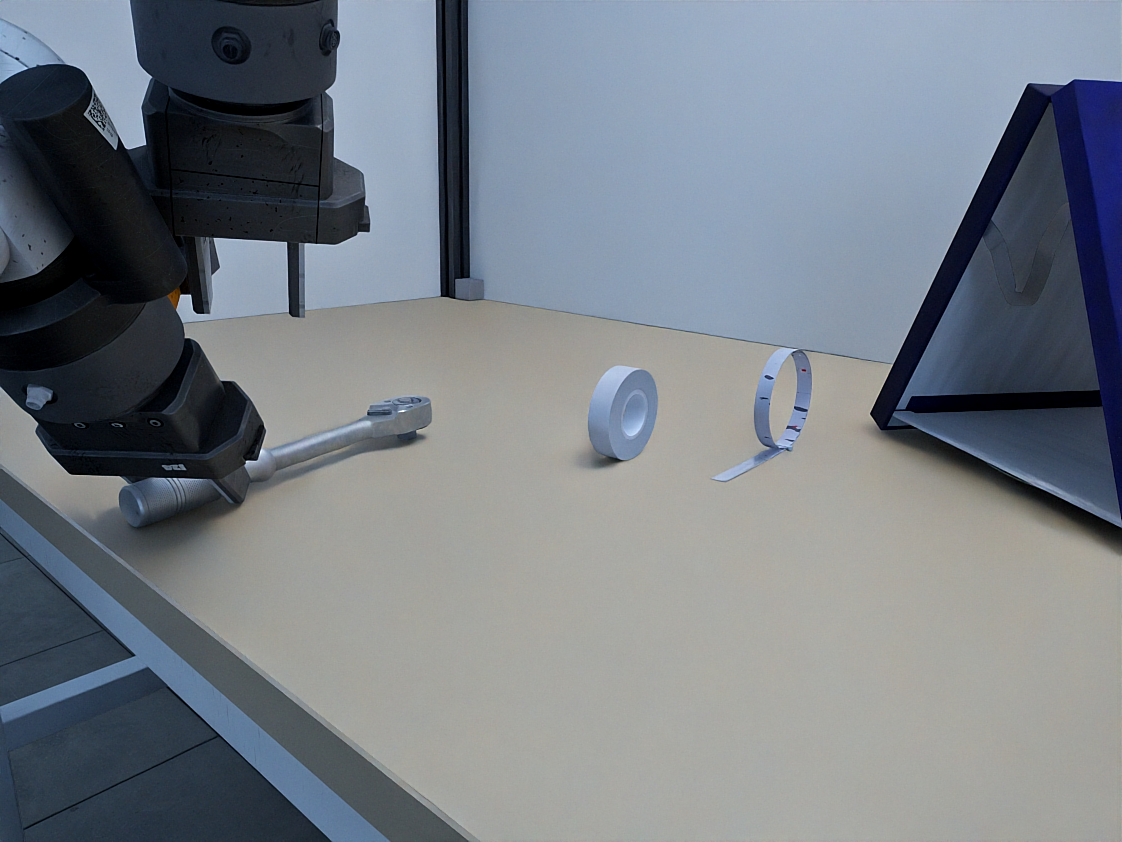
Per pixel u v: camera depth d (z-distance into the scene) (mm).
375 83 1354
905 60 958
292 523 516
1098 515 528
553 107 1326
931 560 485
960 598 440
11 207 316
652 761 310
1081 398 785
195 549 477
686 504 562
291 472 605
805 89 1044
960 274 633
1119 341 497
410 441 683
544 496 570
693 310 1220
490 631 397
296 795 384
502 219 1452
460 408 786
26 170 324
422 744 316
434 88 1441
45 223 336
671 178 1202
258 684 364
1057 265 667
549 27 1301
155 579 440
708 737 324
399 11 1359
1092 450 648
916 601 436
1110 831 281
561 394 848
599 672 366
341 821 357
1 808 1105
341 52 1299
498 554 480
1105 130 520
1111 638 404
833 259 1062
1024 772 309
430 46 1417
